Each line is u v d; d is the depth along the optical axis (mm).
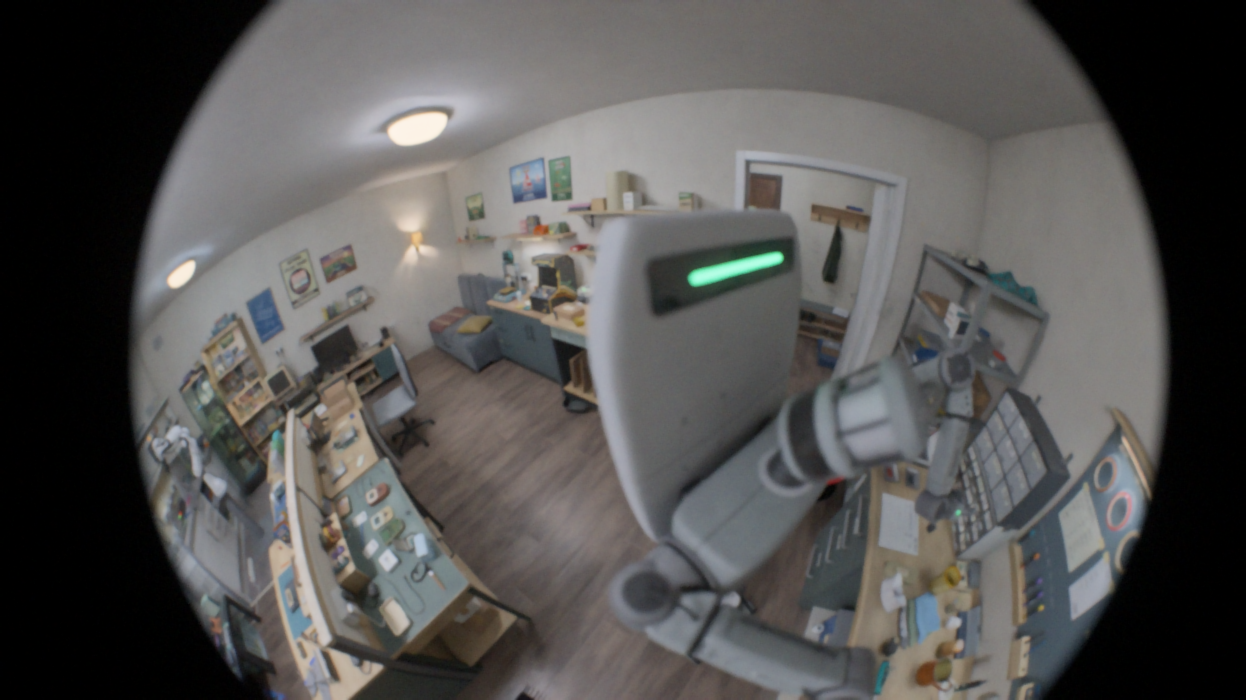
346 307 2478
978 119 468
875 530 745
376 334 2973
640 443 359
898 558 625
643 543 1617
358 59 270
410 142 1106
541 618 1162
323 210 1783
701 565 347
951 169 851
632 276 277
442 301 3831
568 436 2405
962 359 411
